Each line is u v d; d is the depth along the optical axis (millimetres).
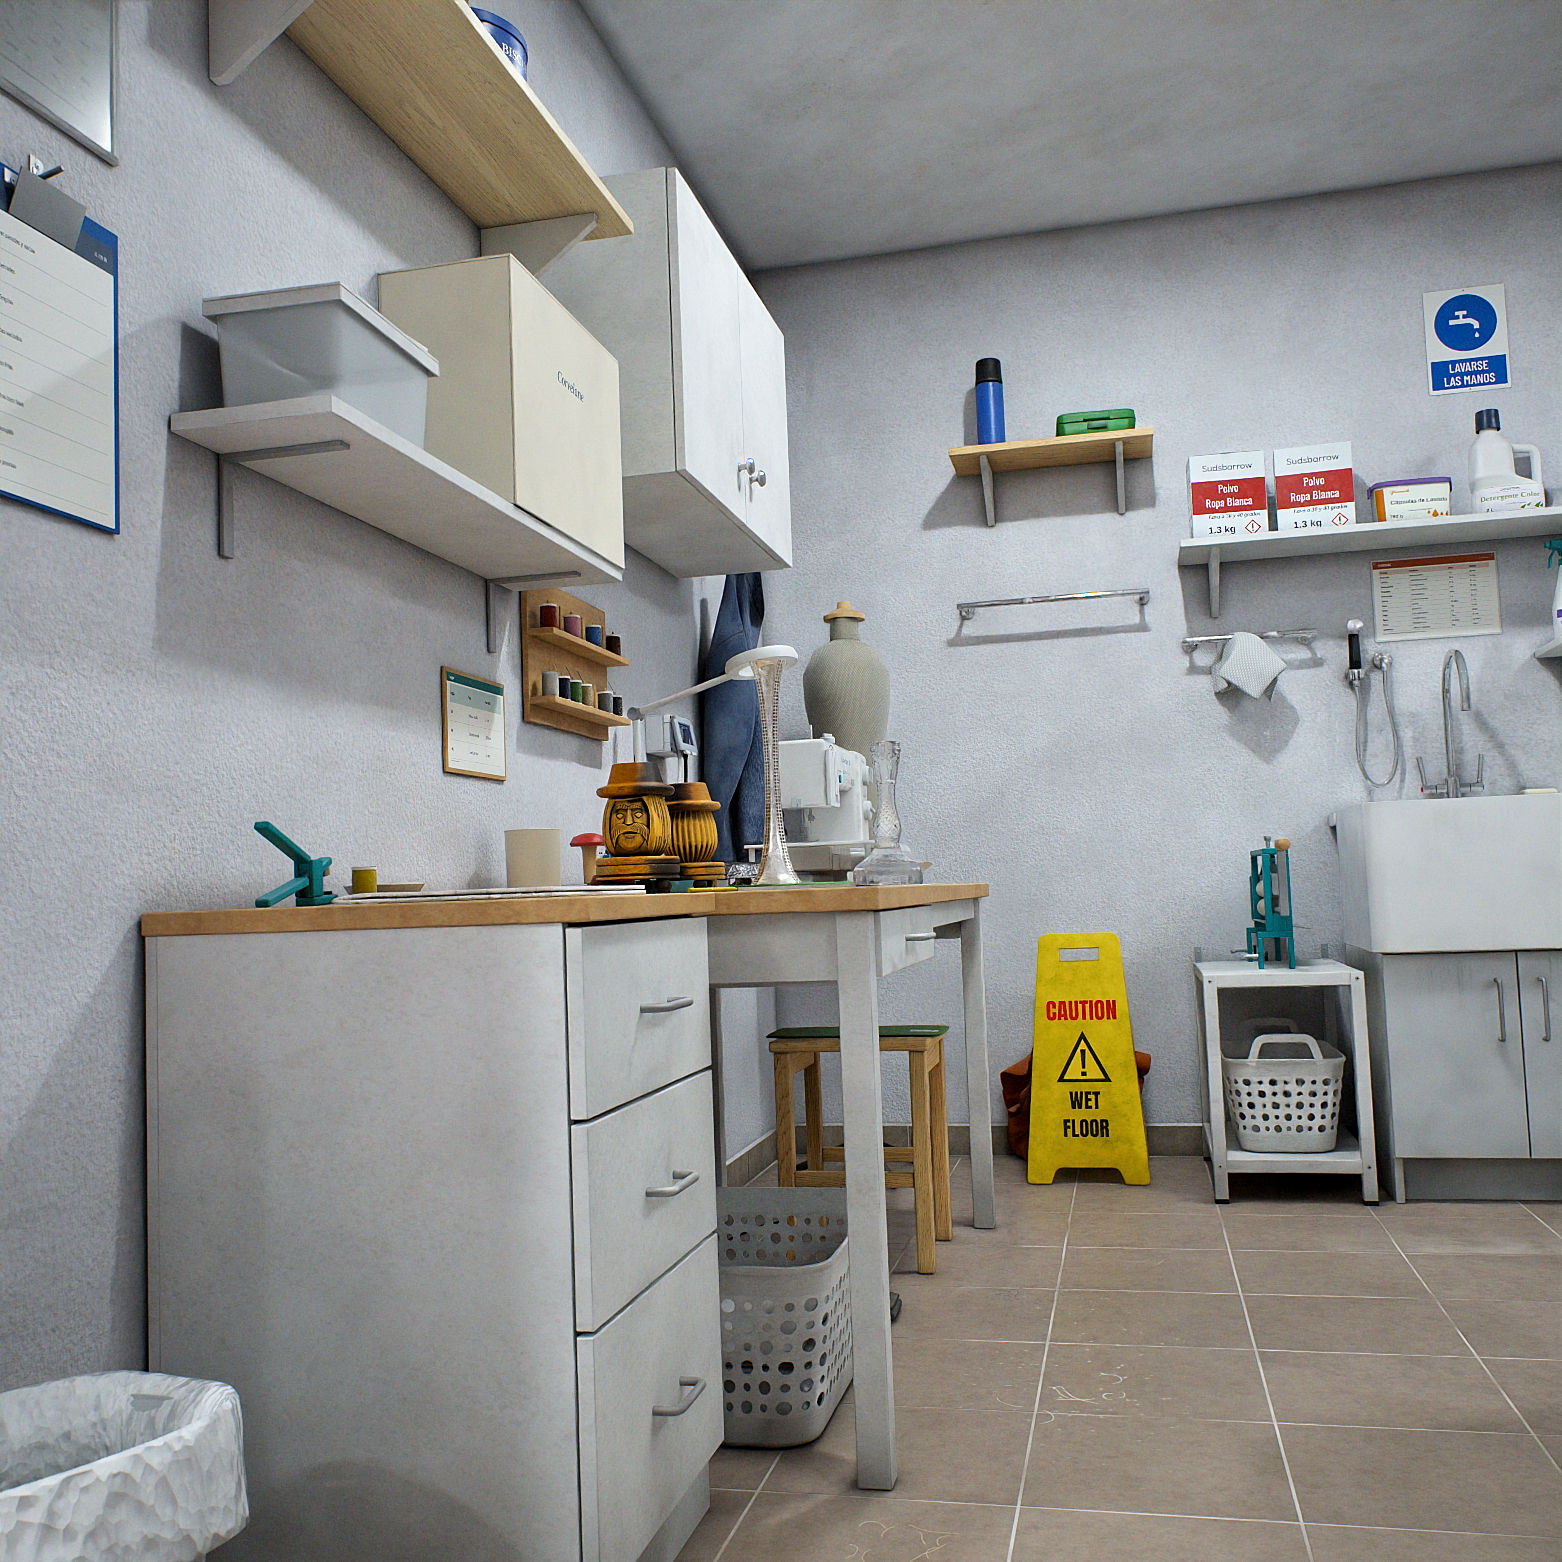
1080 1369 2270
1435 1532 1668
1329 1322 2460
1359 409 3980
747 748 3545
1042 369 4186
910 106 3504
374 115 2125
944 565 4219
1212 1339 2393
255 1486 1480
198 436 1659
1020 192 3961
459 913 1459
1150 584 4082
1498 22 3246
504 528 2117
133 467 1577
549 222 2467
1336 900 3921
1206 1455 1915
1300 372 4021
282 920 1504
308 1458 1468
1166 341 4110
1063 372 4172
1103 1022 3757
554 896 1491
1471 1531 1667
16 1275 1354
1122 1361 2300
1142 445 3986
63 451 1461
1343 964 3614
